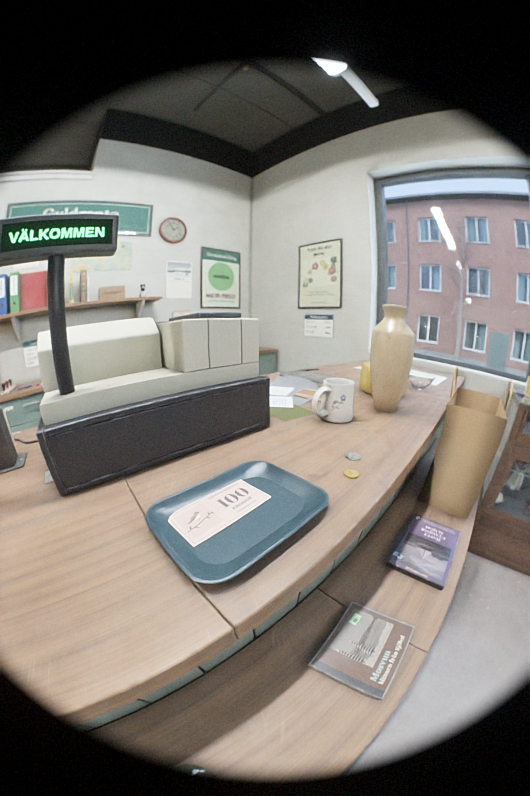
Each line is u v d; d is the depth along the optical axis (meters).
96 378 0.354
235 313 0.426
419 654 0.229
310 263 1.879
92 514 0.246
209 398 0.405
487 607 0.681
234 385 0.433
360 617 0.311
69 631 0.109
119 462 0.321
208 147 1.475
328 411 0.540
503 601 0.673
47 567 0.159
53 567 0.162
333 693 0.197
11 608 0.102
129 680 0.089
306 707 0.180
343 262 1.676
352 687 0.198
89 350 0.332
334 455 0.407
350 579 0.400
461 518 0.513
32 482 0.282
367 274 1.577
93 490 0.291
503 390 1.122
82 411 0.281
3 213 0.693
